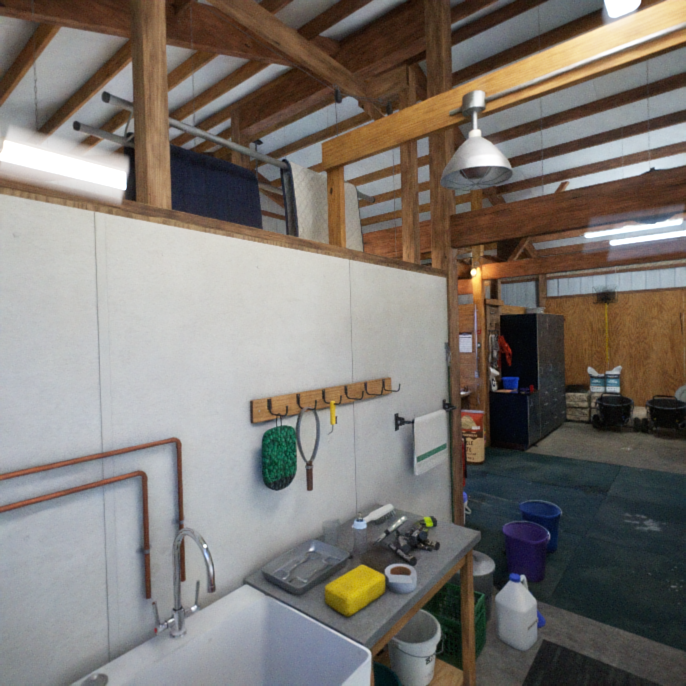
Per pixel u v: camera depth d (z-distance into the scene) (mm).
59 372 1210
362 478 2284
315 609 1478
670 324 8211
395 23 3323
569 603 2862
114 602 1309
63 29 2939
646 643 2480
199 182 2104
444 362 3044
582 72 1465
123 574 1334
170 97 4591
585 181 6909
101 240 1298
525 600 2486
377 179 7584
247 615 1503
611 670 2282
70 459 1209
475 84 1700
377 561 1779
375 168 7519
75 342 1242
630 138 5928
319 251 2060
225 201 2213
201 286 1561
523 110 5790
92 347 1277
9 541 1116
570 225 2621
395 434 2538
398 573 1647
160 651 1300
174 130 5762
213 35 3080
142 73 1525
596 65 1438
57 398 1205
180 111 4939
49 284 1195
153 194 1537
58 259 1213
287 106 4091
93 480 1273
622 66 1410
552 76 1510
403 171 2985
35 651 1155
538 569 3106
